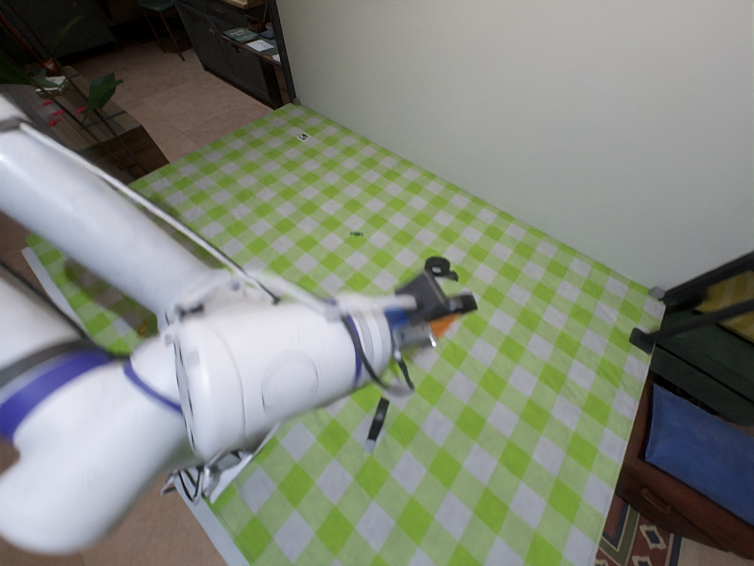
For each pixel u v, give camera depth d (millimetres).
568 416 687
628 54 582
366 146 1245
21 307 246
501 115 830
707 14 487
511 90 769
